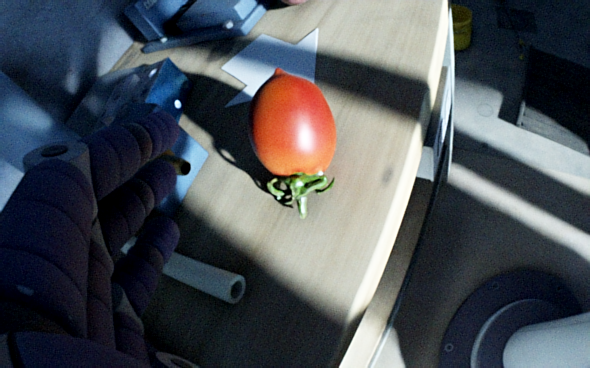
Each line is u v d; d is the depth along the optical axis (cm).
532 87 103.6
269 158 17.8
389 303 70.8
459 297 83.8
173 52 44.6
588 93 87.5
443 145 86.7
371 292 18.2
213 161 26.4
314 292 17.1
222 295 17.6
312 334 15.8
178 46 44.6
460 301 83.0
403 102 21.2
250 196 22.7
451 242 94.1
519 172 93.0
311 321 16.3
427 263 94.4
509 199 90.7
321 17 31.7
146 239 10.4
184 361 8.5
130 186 9.4
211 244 22.0
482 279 83.0
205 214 23.7
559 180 83.2
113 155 6.7
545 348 35.0
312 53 28.4
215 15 37.4
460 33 122.6
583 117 85.3
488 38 128.2
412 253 74.8
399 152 19.4
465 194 99.7
